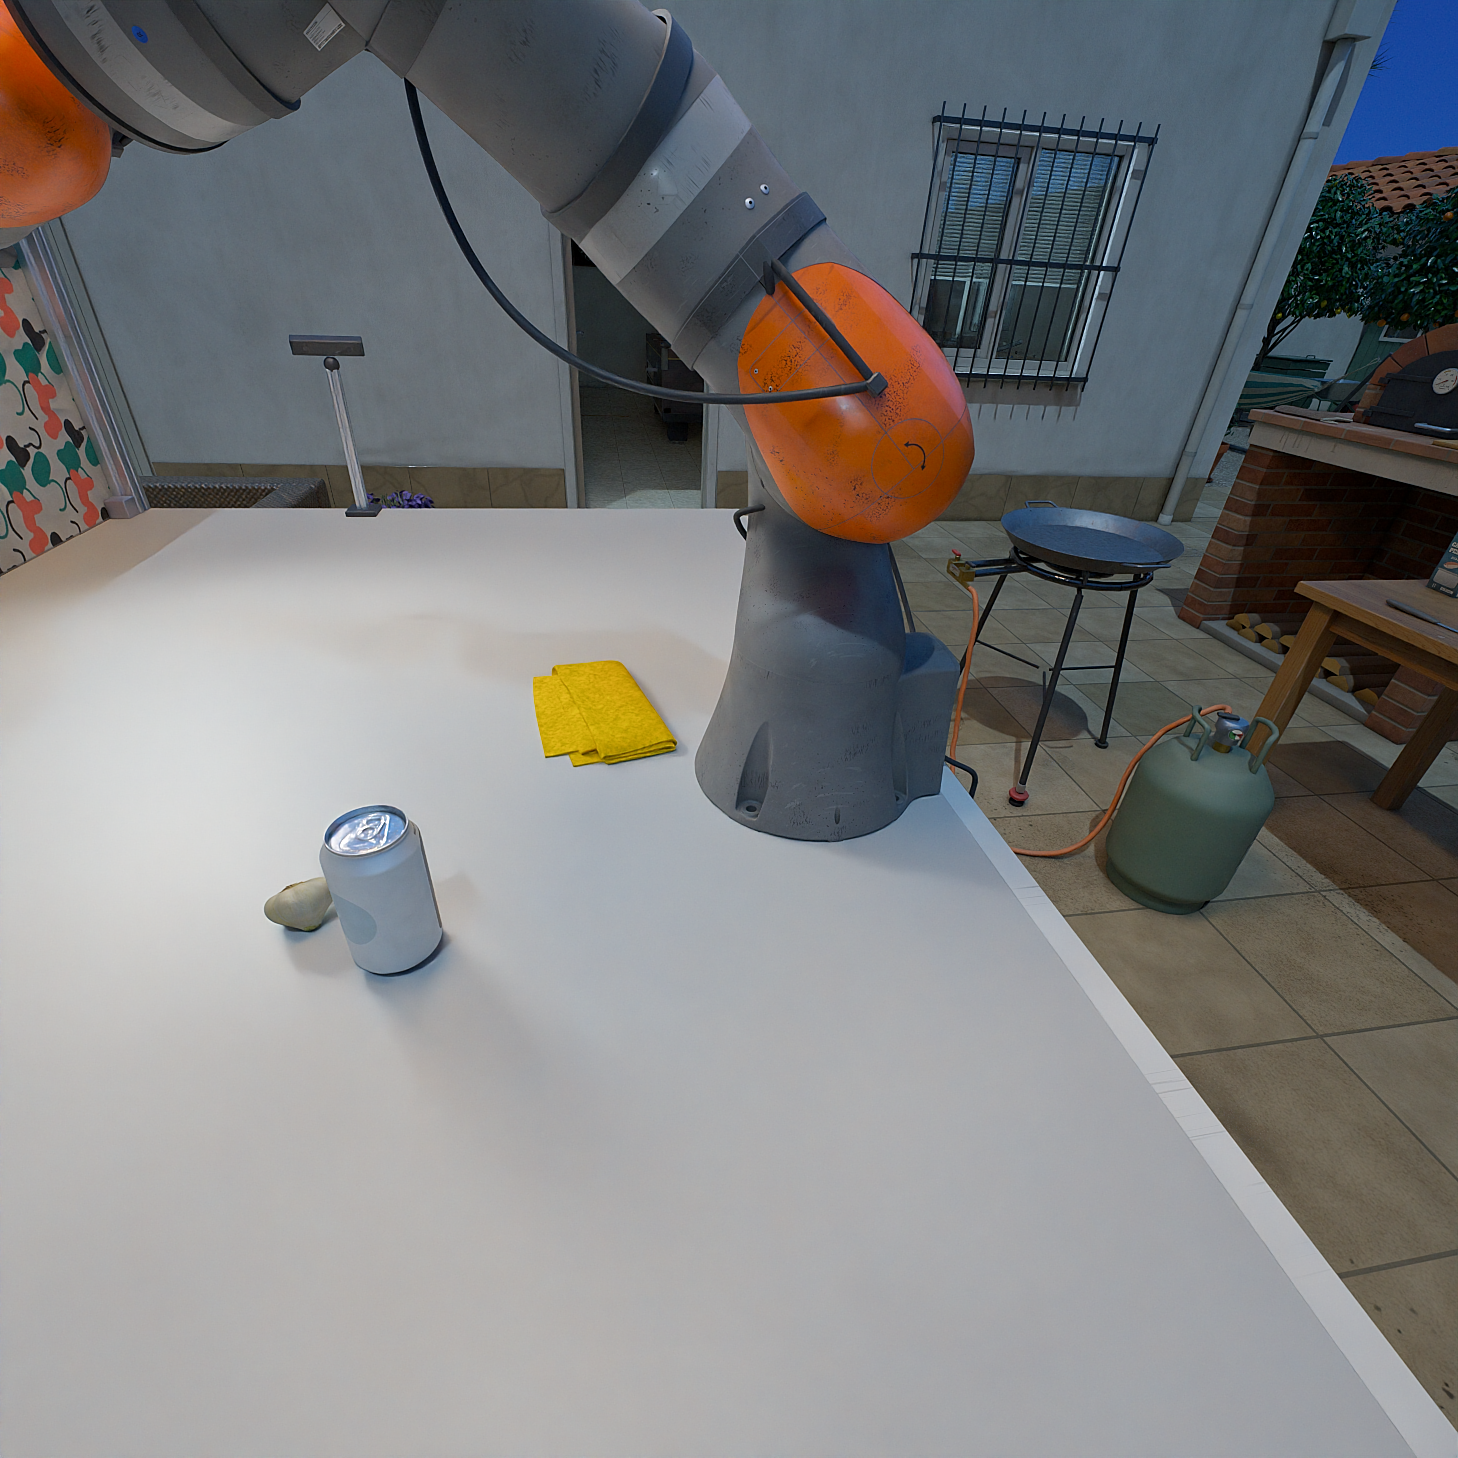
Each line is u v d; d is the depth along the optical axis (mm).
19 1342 348
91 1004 505
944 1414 342
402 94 3427
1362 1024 1608
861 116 3759
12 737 772
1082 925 1821
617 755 787
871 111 3755
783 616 641
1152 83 3889
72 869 613
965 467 523
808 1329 367
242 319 3790
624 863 653
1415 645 1625
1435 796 2401
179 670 913
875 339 470
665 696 919
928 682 705
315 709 850
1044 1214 419
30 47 489
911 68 3687
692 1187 422
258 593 1135
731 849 677
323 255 3702
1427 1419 352
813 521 576
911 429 484
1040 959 582
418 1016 510
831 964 567
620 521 1569
